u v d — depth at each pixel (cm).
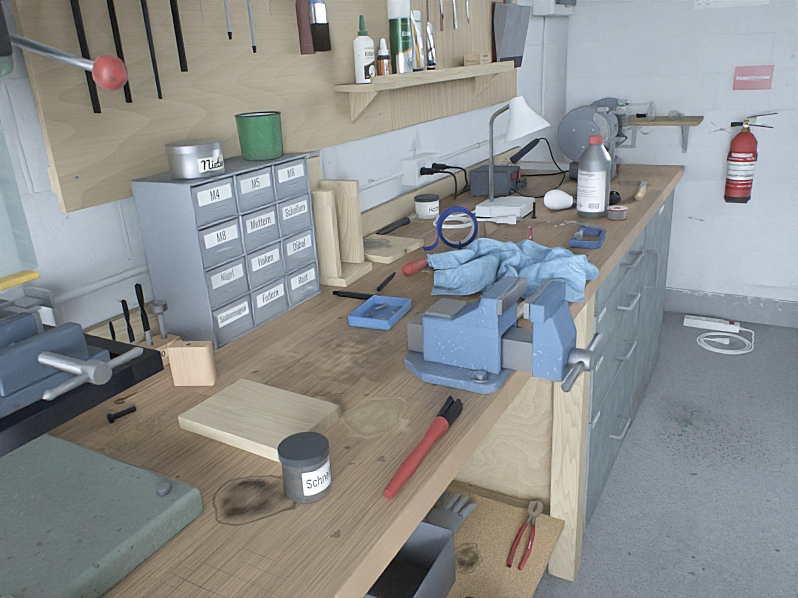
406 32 165.9
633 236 168.5
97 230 107.8
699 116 299.9
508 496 181.1
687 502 200.3
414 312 121.5
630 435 235.7
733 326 311.1
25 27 91.1
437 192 208.6
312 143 150.5
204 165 104.5
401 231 176.6
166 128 114.2
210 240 106.1
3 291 95.8
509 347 92.6
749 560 177.0
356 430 84.5
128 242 113.5
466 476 188.1
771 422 238.6
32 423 52.8
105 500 68.0
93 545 61.7
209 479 76.3
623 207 175.9
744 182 292.3
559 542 171.1
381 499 71.2
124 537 62.5
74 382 50.0
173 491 68.8
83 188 101.9
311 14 138.6
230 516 69.8
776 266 307.9
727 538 185.1
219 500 72.6
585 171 174.8
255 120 116.3
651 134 315.3
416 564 154.9
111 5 98.7
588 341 151.4
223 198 107.4
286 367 102.9
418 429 83.9
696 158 309.2
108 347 64.9
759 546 181.6
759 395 256.7
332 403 87.8
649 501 201.7
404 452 79.3
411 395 92.3
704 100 299.6
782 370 274.4
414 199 188.7
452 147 221.4
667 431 236.8
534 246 148.3
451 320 94.2
